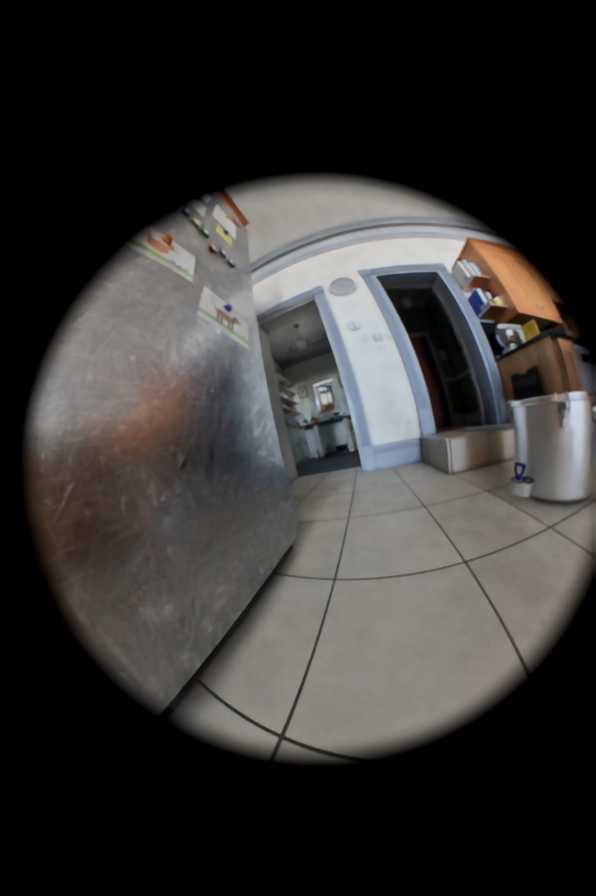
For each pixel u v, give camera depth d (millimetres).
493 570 167
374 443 1329
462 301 651
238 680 96
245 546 238
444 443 764
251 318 328
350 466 1845
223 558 188
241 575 208
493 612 98
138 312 65
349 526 577
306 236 658
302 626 212
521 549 155
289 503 419
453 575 216
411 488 756
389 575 296
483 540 252
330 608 248
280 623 222
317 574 363
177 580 113
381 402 1233
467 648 76
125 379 80
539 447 206
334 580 331
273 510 344
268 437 375
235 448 263
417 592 221
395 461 1287
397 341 1028
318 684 98
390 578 286
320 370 4051
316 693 84
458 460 728
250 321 323
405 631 154
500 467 563
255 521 280
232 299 240
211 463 208
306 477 1796
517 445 315
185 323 140
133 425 97
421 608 184
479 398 1070
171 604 92
